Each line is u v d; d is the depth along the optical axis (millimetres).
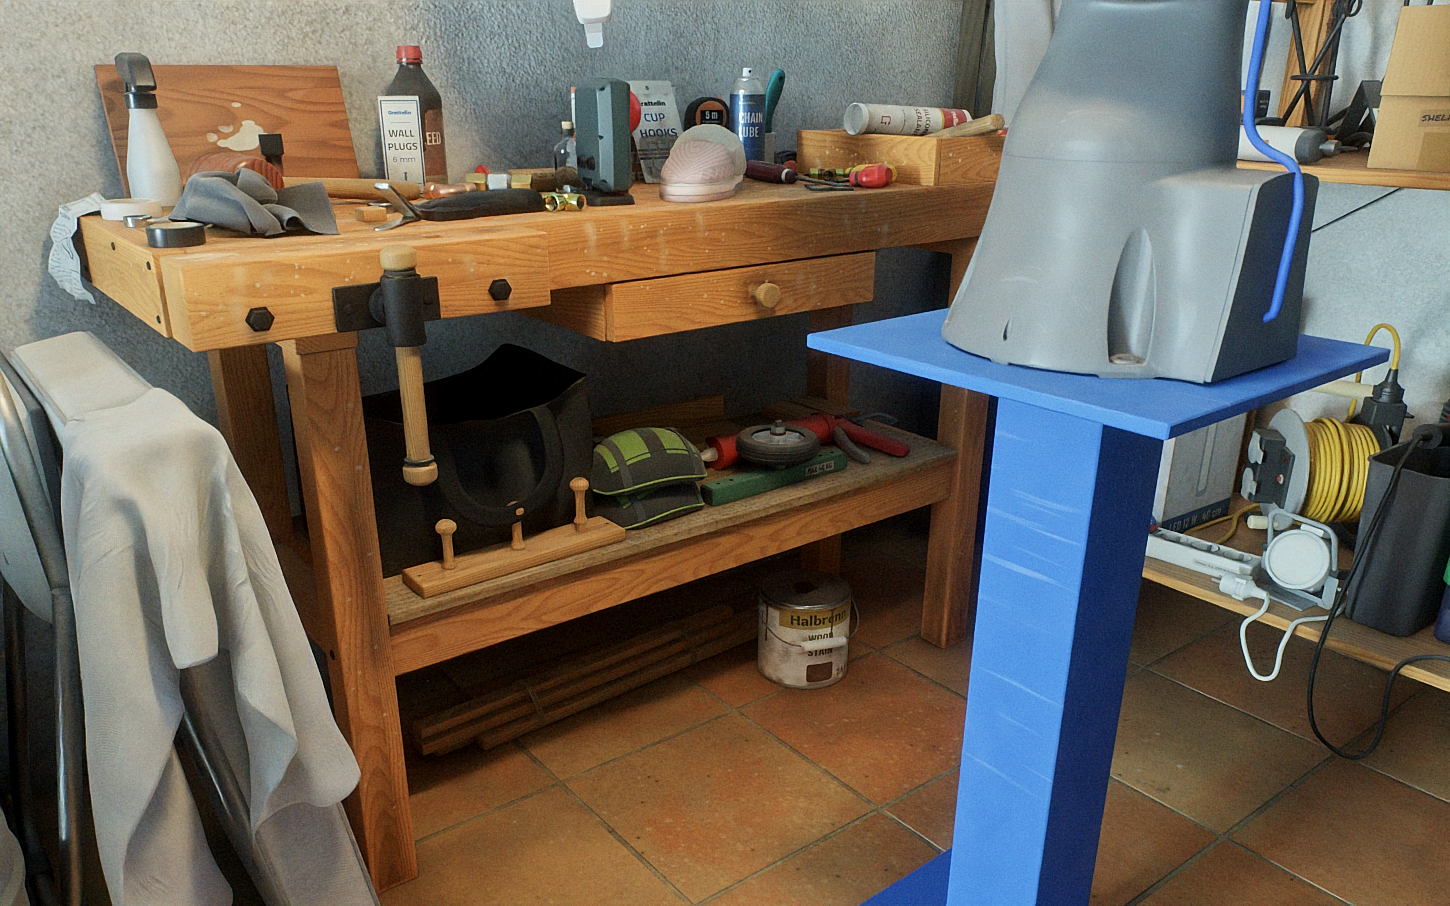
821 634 1822
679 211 1358
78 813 1116
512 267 1144
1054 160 809
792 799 1576
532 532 1490
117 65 1312
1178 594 2197
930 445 1874
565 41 1735
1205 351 780
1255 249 763
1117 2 832
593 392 1964
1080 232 805
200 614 864
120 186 1424
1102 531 920
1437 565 1564
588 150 1379
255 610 913
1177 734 1732
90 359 1108
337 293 1036
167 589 847
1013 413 934
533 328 1854
